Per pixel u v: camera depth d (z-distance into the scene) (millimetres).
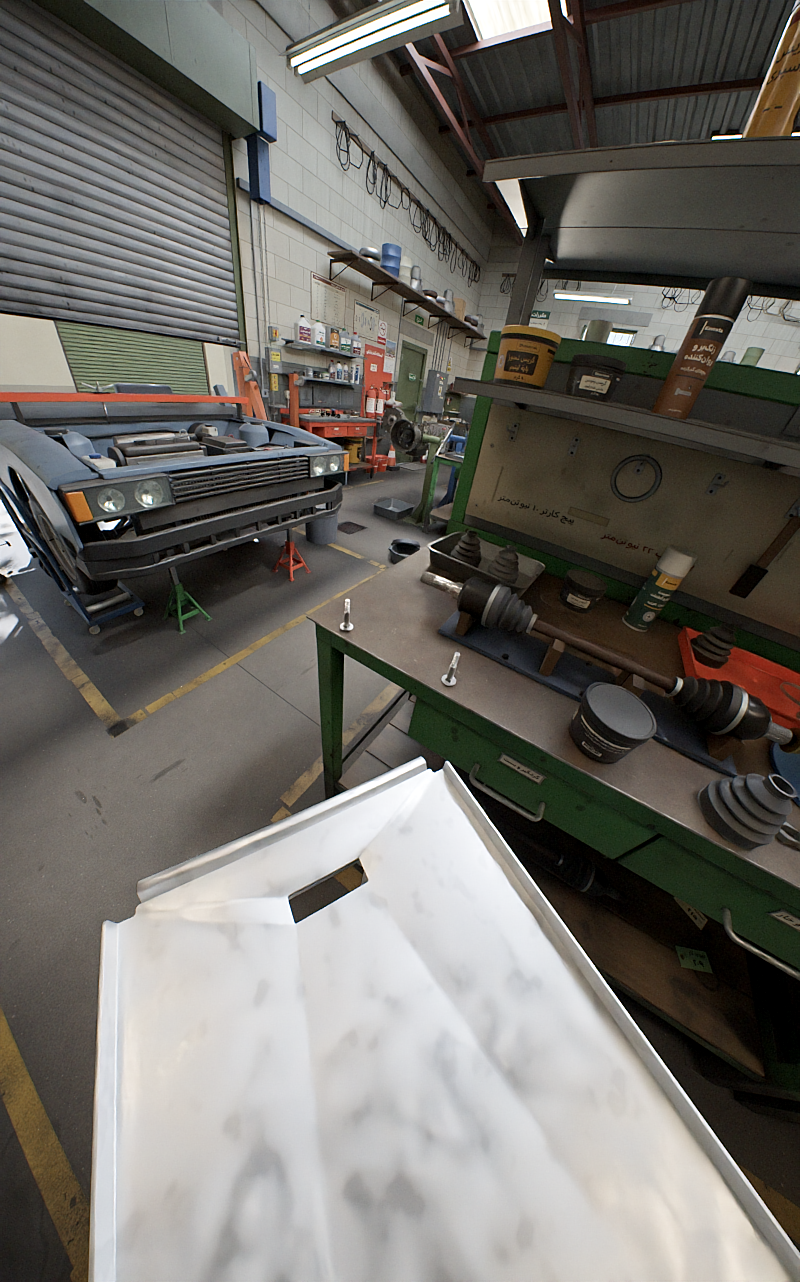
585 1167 162
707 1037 613
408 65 2876
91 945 744
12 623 1606
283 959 228
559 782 490
